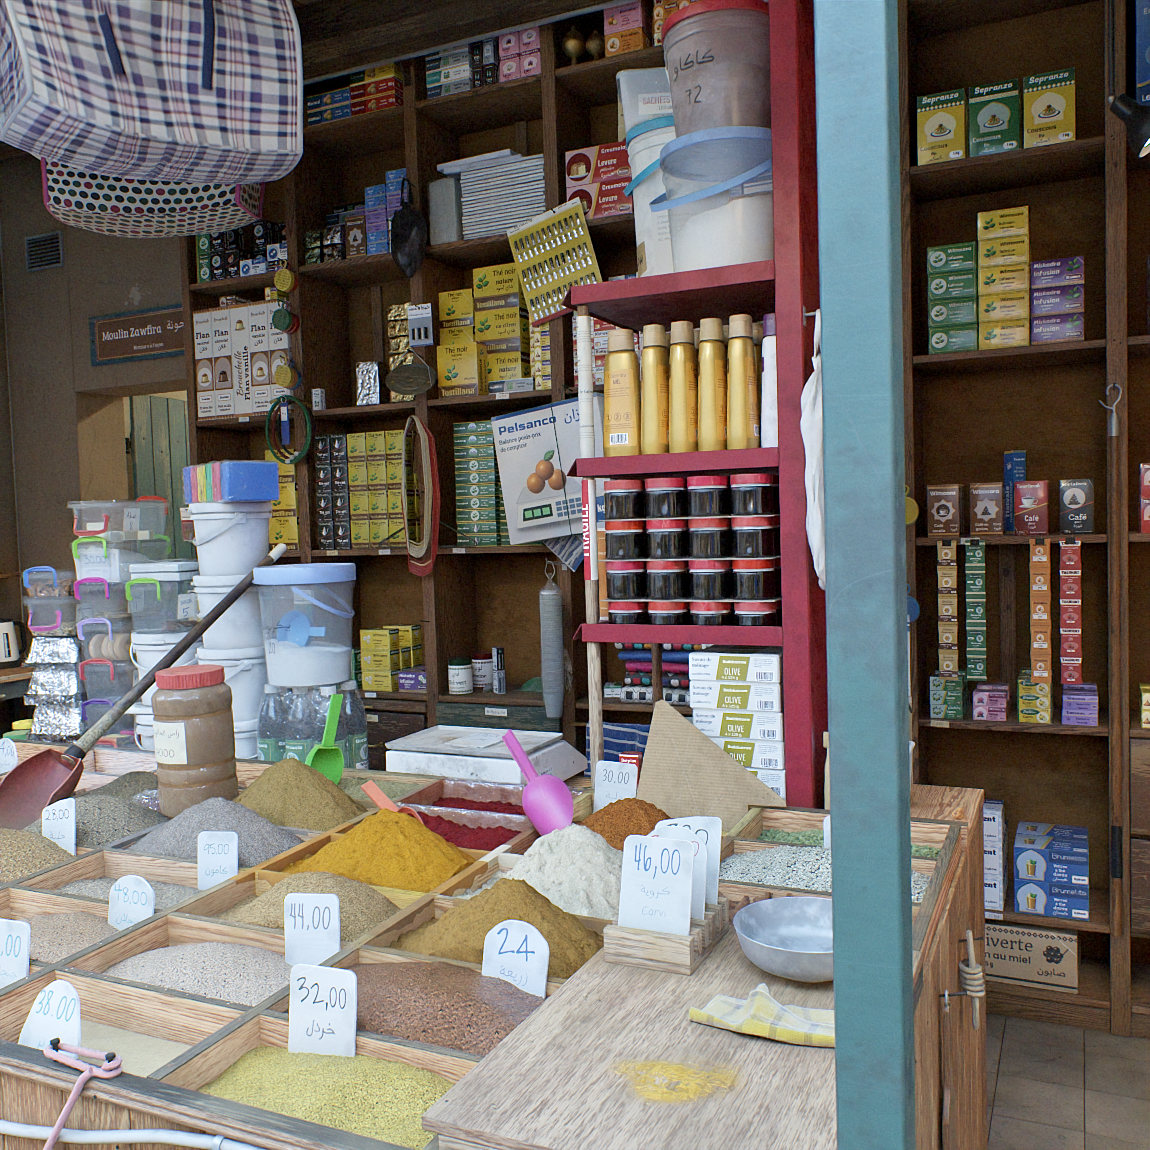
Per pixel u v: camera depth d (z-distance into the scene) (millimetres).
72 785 2061
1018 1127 2478
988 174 3004
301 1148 991
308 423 3835
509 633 3968
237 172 2770
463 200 3614
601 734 2138
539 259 3471
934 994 1381
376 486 3825
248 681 2582
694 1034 1095
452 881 1626
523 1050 1073
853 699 753
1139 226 3019
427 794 2164
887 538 737
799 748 1949
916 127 3223
